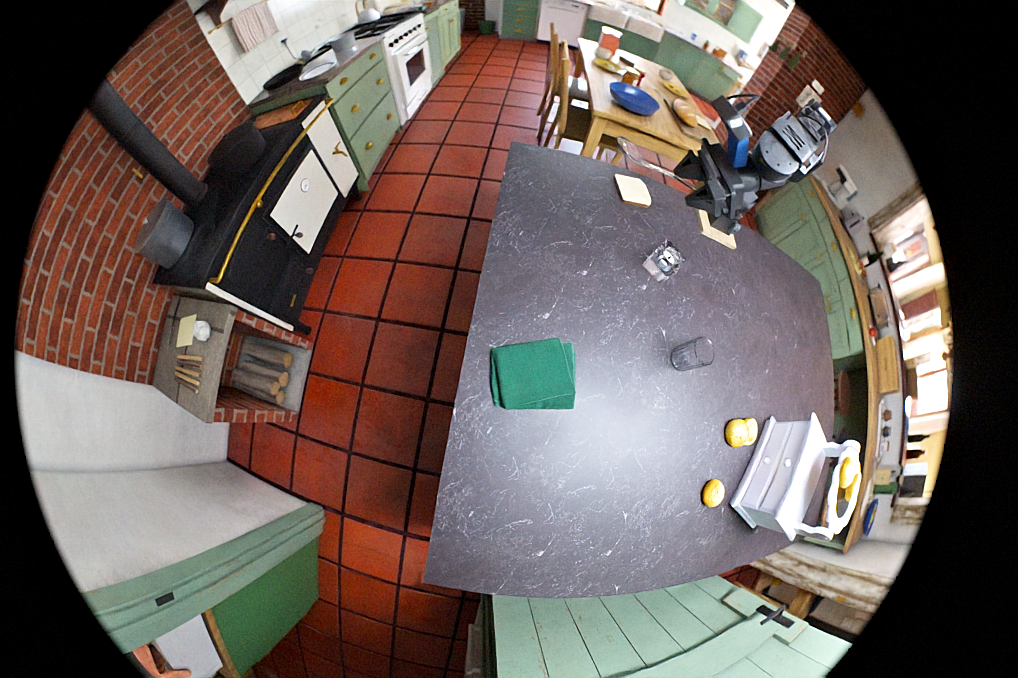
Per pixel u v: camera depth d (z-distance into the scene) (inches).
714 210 10.09
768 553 17.56
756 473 18.55
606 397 22.02
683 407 21.82
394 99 54.86
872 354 19.41
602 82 35.31
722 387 22.18
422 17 41.88
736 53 45.56
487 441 21.31
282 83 28.61
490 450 21.17
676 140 32.14
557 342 22.24
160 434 28.58
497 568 19.11
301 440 50.70
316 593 42.03
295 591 34.33
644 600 23.89
